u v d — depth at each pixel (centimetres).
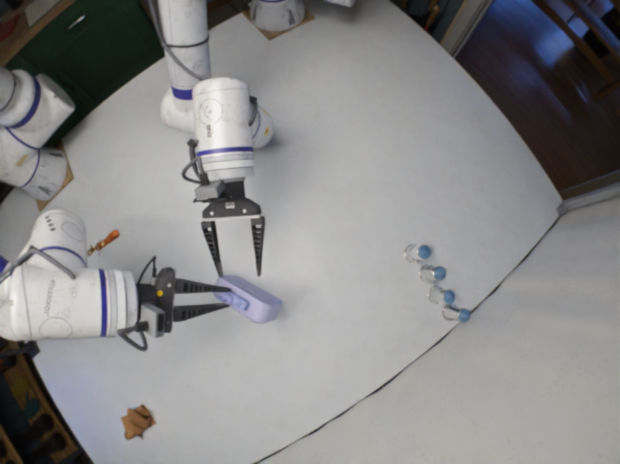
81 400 67.0
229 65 82.7
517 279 66.6
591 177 155.0
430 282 72.6
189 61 43.6
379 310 71.7
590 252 48.7
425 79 81.9
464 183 76.7
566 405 26.3
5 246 74.2
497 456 27.6
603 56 170.8
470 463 29.8
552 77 167.6
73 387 67.5
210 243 49.7
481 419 36.2
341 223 75.0
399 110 80.0
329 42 84.0
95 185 77.1
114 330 31.9
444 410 44.6
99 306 29.9
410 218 75.2
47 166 69.4
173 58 39.1
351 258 73.7
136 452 64.8
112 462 63.8
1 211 76.3
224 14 173.3
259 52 83.4
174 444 65.7
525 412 31.0
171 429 66.5
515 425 30.2
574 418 23.6
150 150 78.5
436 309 71.6
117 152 78.6
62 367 68.4
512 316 55.1
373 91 81.0
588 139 159.7
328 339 70.7
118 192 76.7
